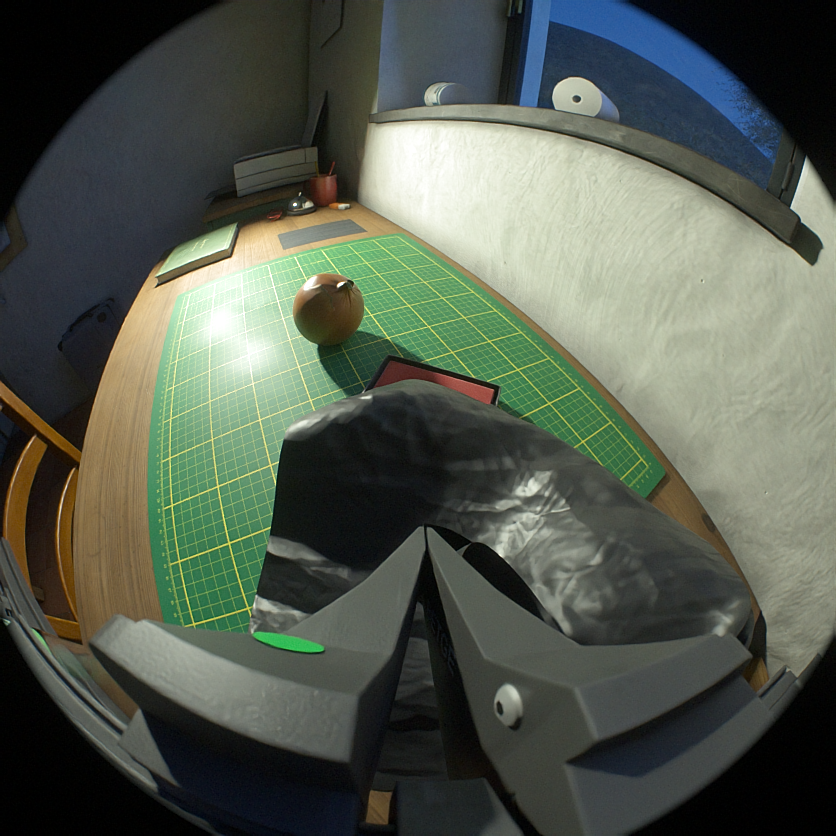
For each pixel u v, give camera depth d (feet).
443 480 0.669
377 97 1.416
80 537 0.478
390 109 1.534
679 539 0.354
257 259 1.526
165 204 2.655
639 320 0.818
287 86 2.220
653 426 0.903
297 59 1.875
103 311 2.675
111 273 2.741
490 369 0.988
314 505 0.627
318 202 2.249
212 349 0.987
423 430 0.696
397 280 1.325
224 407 0.824
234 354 0.972
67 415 3.393
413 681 0.446
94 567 0.445
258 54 1.514
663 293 0.695
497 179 1.057
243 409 0.824
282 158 2.269
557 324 1.172
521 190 0.988
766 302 0.386
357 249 1.559
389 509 0.640
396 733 0.374
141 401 0.824
